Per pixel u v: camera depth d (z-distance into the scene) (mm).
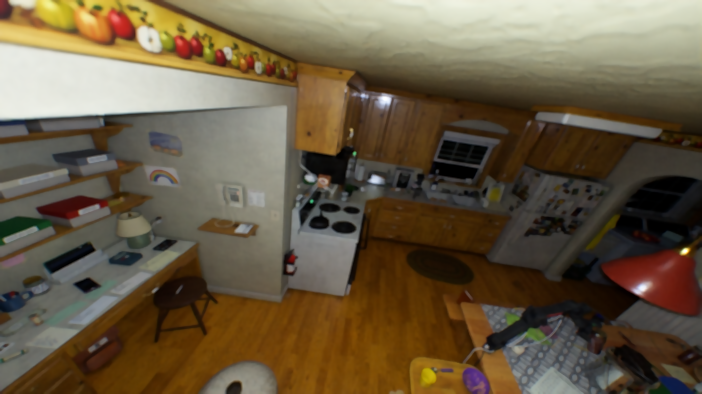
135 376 1596
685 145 2173
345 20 478
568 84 770
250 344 1900
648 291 912
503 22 362
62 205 1361
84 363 1527
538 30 371
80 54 435
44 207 1320
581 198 2821
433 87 1691
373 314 2339
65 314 1286
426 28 447
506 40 442
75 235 1562
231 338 1921
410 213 3257
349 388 1719
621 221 3477
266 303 2273
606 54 430
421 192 3520
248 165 1625
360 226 2316
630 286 950
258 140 1534
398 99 2821
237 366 1513
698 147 2083
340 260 2215
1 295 1250
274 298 2277
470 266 3318
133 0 499
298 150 1825
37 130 1149
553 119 1588
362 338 2090
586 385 1344
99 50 461
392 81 1744
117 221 1681
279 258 2031
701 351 1521
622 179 2644
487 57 591
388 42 601
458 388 1229
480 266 3353
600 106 1221
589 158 2709
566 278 3396
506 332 1393
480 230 3307
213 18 648
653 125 1444
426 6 349
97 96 475
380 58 853
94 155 1384
